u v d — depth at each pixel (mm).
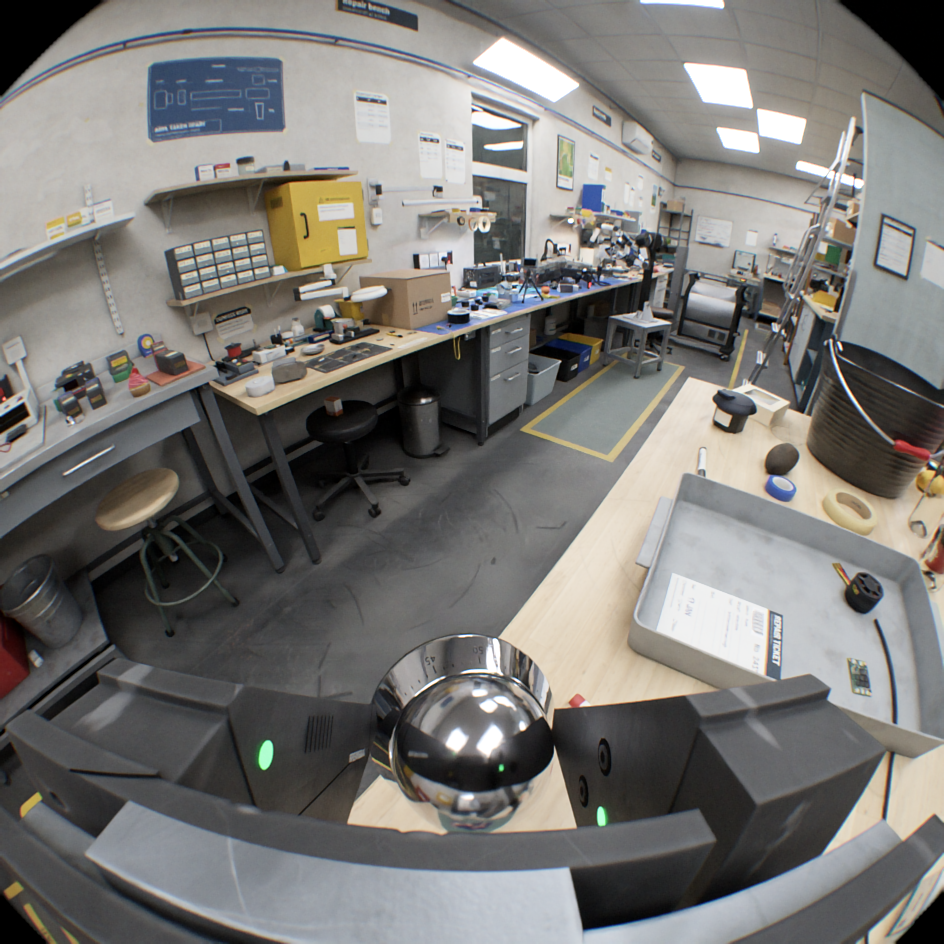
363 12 1171
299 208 1386
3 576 1002
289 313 1805
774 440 726
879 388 473
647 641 347
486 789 94
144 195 1029
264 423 1191
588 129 3104
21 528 1055
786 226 5235
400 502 1946
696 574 447
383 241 2062
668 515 460
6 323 787
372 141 1693
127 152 873
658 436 729
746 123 2973
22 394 803
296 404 2050
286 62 1120
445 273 1812
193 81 886
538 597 435
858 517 522
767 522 492
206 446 1709
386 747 119
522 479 2090
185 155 1068
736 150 4255
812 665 330
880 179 1025
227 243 1240
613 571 462
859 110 1344
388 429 2566
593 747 82
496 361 2138
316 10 1012
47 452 702
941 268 1012
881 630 339
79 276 971
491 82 1990
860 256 1354
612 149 3737
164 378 979
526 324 2248
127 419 888
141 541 1566
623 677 352
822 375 617
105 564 1433
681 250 3676
